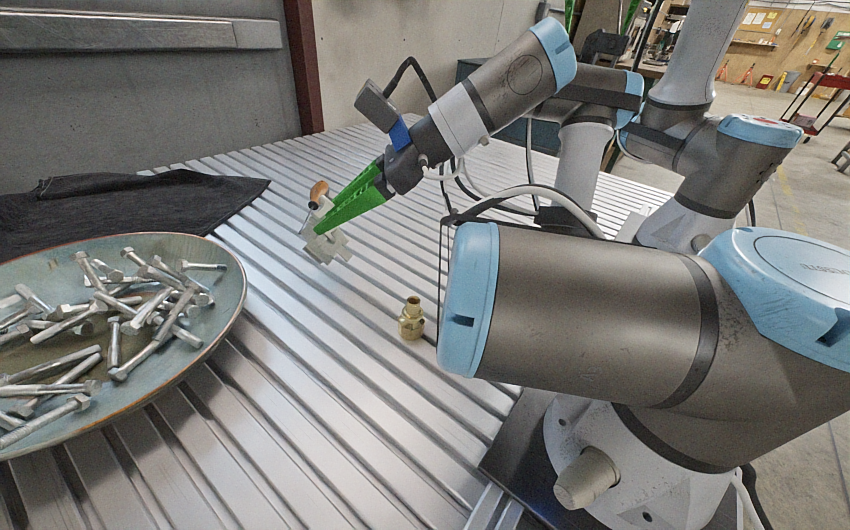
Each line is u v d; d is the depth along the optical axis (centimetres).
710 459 18.8
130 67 77.2
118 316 35.9
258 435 30.1
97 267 39.7
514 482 25.8
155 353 34.3
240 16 89.2
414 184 35.1
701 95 47.6
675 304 14.6
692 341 14.3
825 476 113.1
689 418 18.1
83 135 76.3
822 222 284.1
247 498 26.4
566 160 39.7
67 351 33.5
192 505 25.7
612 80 36.8
